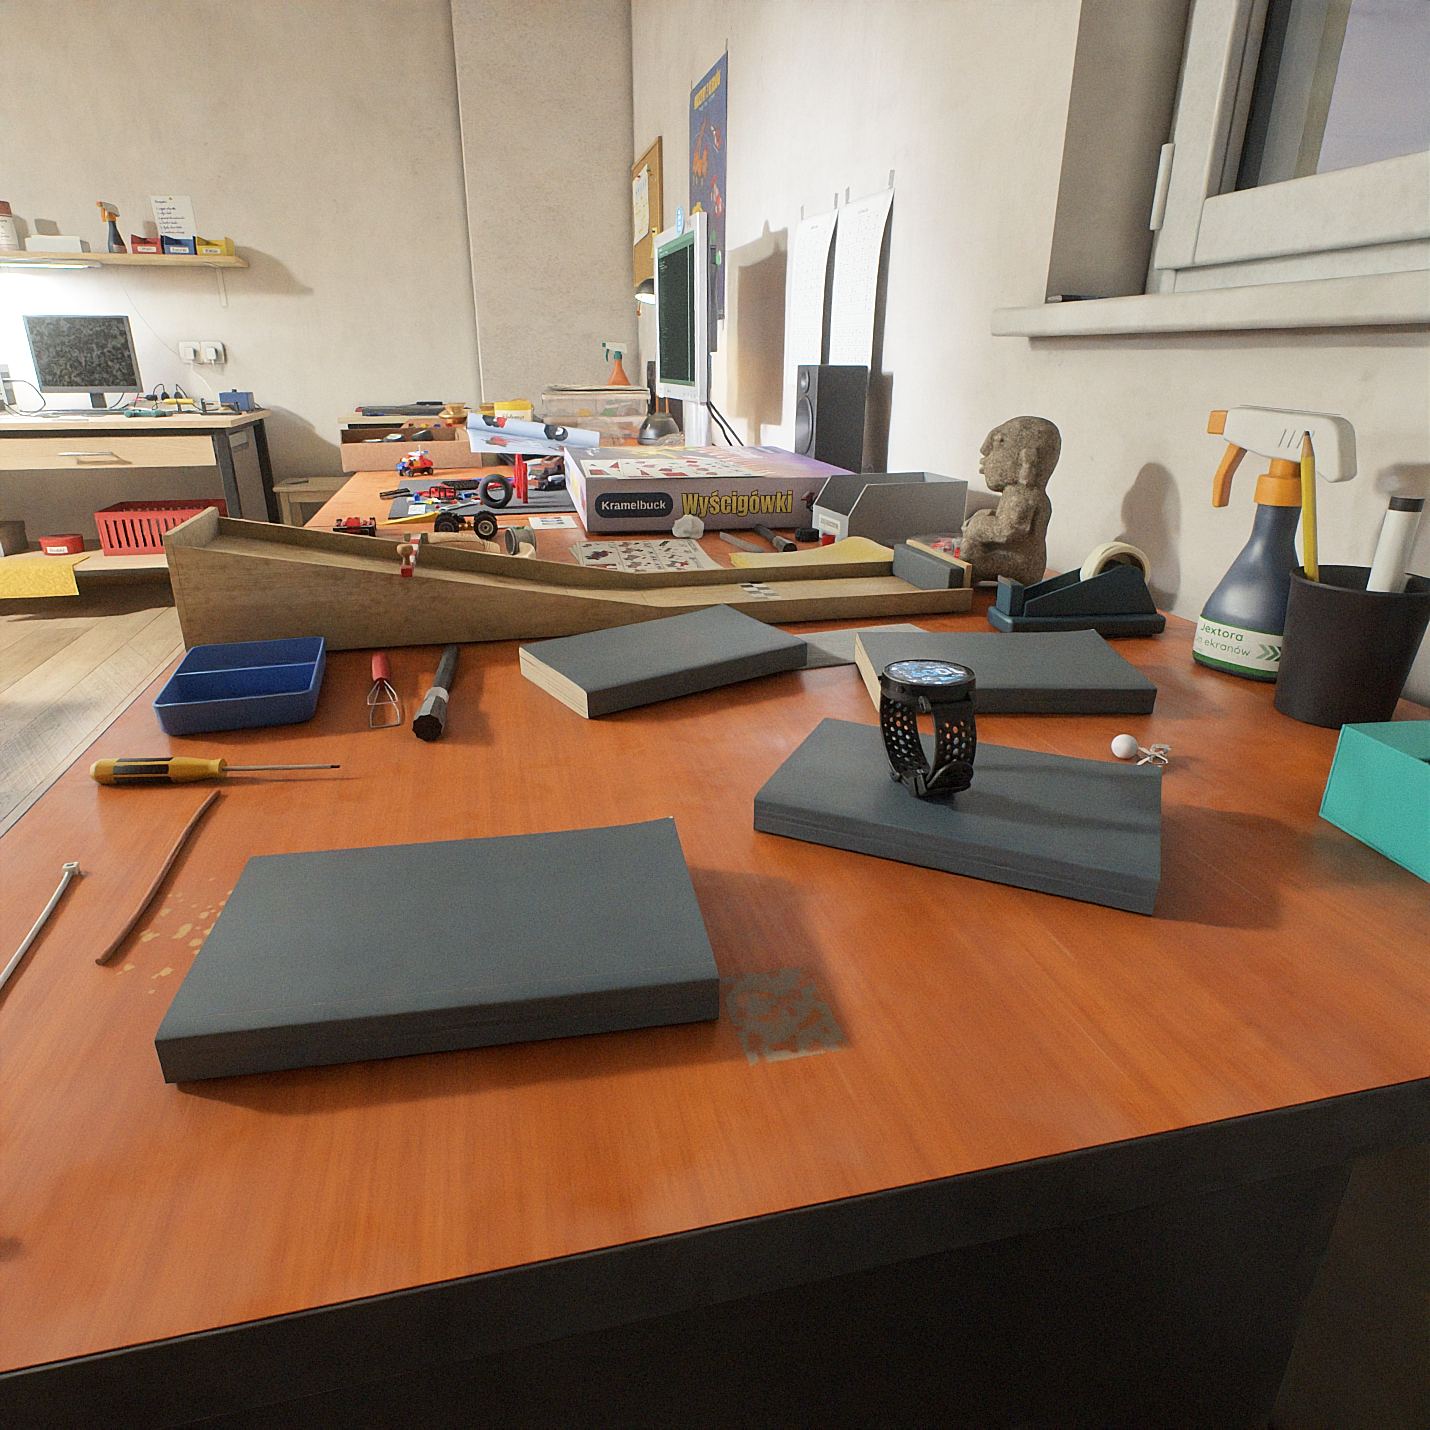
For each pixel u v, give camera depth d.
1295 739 0.564
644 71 3.063
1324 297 0.650
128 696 2.780
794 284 1.803
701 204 2.475
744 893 0.400
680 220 1.852
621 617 0.768
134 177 3.649
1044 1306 0.421
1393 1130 0.302
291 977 0.312
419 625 0.732
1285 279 0.882
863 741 0.506
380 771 0.517
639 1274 0.245
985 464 0.898
